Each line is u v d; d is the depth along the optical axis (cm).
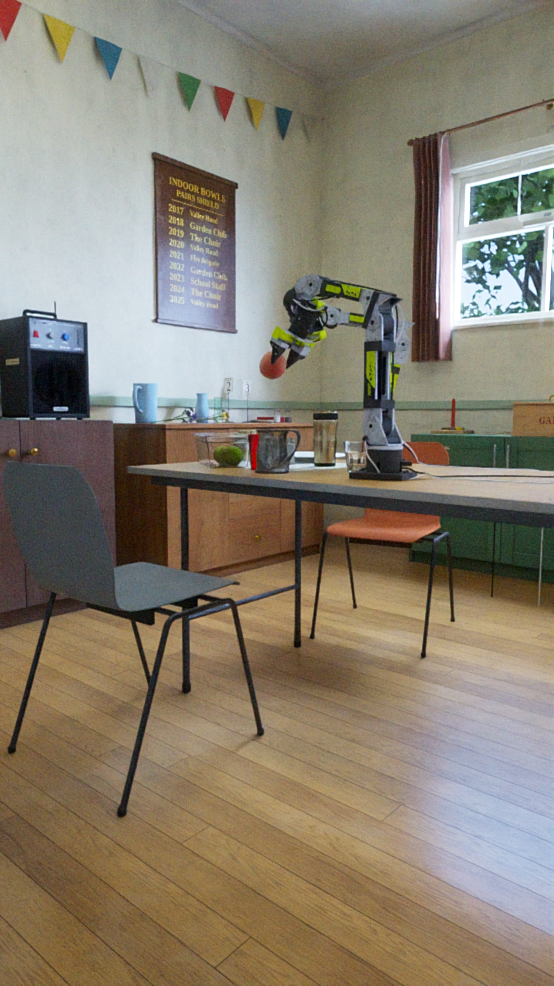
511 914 119.2
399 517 290.2
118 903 121.4
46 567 162.8
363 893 124.3
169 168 373.2
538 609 308.6
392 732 187.7
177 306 384.8
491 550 371.5
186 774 165.2
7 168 306.4
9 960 108.6
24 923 116.5
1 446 265.8
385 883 127.0
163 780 162.4
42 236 321.7
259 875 129.0
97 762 170.7
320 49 425.1
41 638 179.6
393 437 175.7
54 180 324.2
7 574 271.7
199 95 387.9
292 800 154.2
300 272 467.8
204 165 394.7
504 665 238.8
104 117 342.2
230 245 412.6
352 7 381.3
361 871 130.3
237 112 411.4
